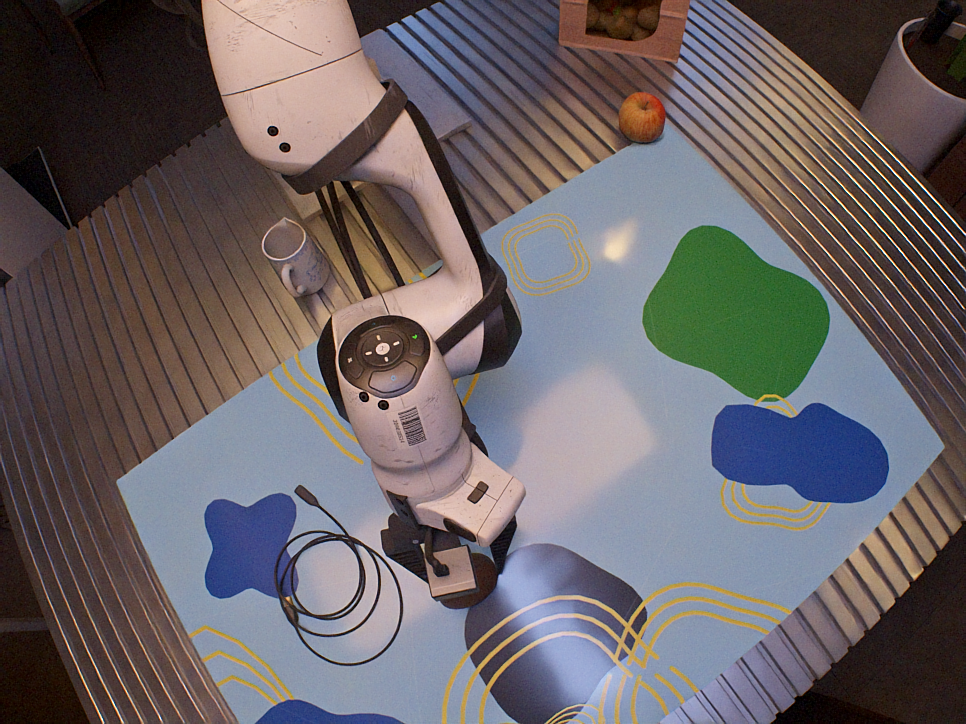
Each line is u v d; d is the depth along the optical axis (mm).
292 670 716
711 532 742
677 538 743
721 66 1001
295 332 876
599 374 822
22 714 1442
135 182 1003
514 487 535
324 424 825
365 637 727
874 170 916
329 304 899
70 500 809
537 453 793
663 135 950
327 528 777
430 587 534
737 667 680
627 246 884
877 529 723
